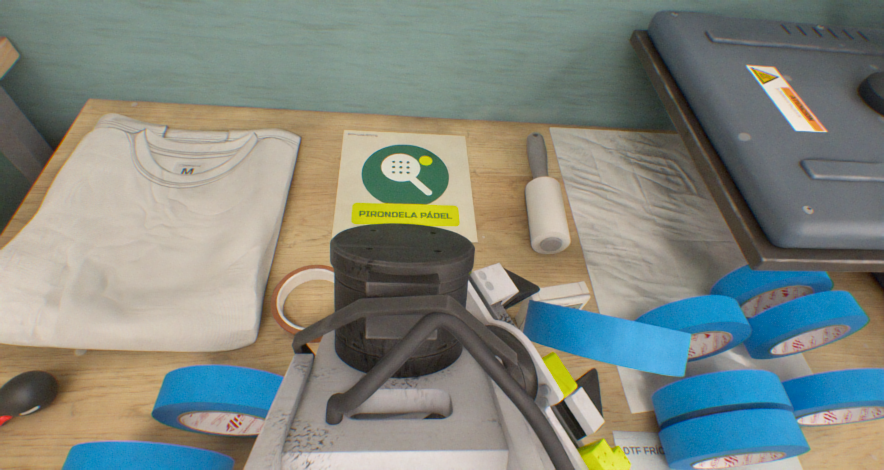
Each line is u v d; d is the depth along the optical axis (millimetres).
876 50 586
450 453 130
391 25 632
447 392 157
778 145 449
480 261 598
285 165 617
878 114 504
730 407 406
